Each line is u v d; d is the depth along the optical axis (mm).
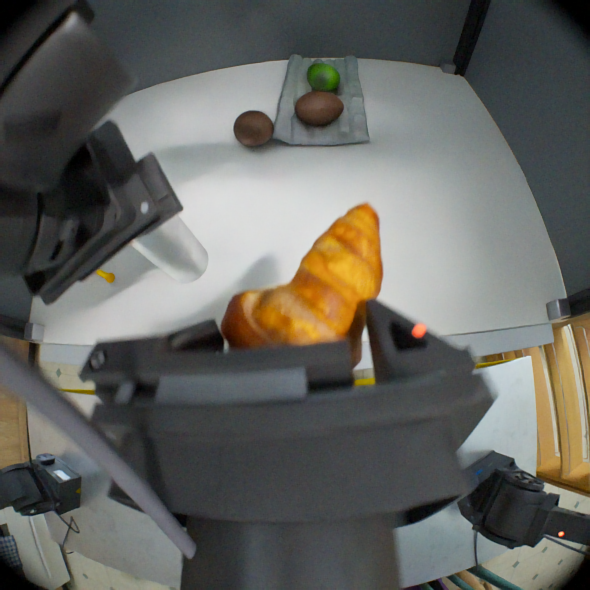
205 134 433
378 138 405
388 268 341
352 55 483
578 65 157
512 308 313
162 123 458
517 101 328
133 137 455
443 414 52
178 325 338
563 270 313
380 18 379
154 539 352
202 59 473
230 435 55
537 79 255
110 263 372
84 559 830
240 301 127
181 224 271
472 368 84
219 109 453
